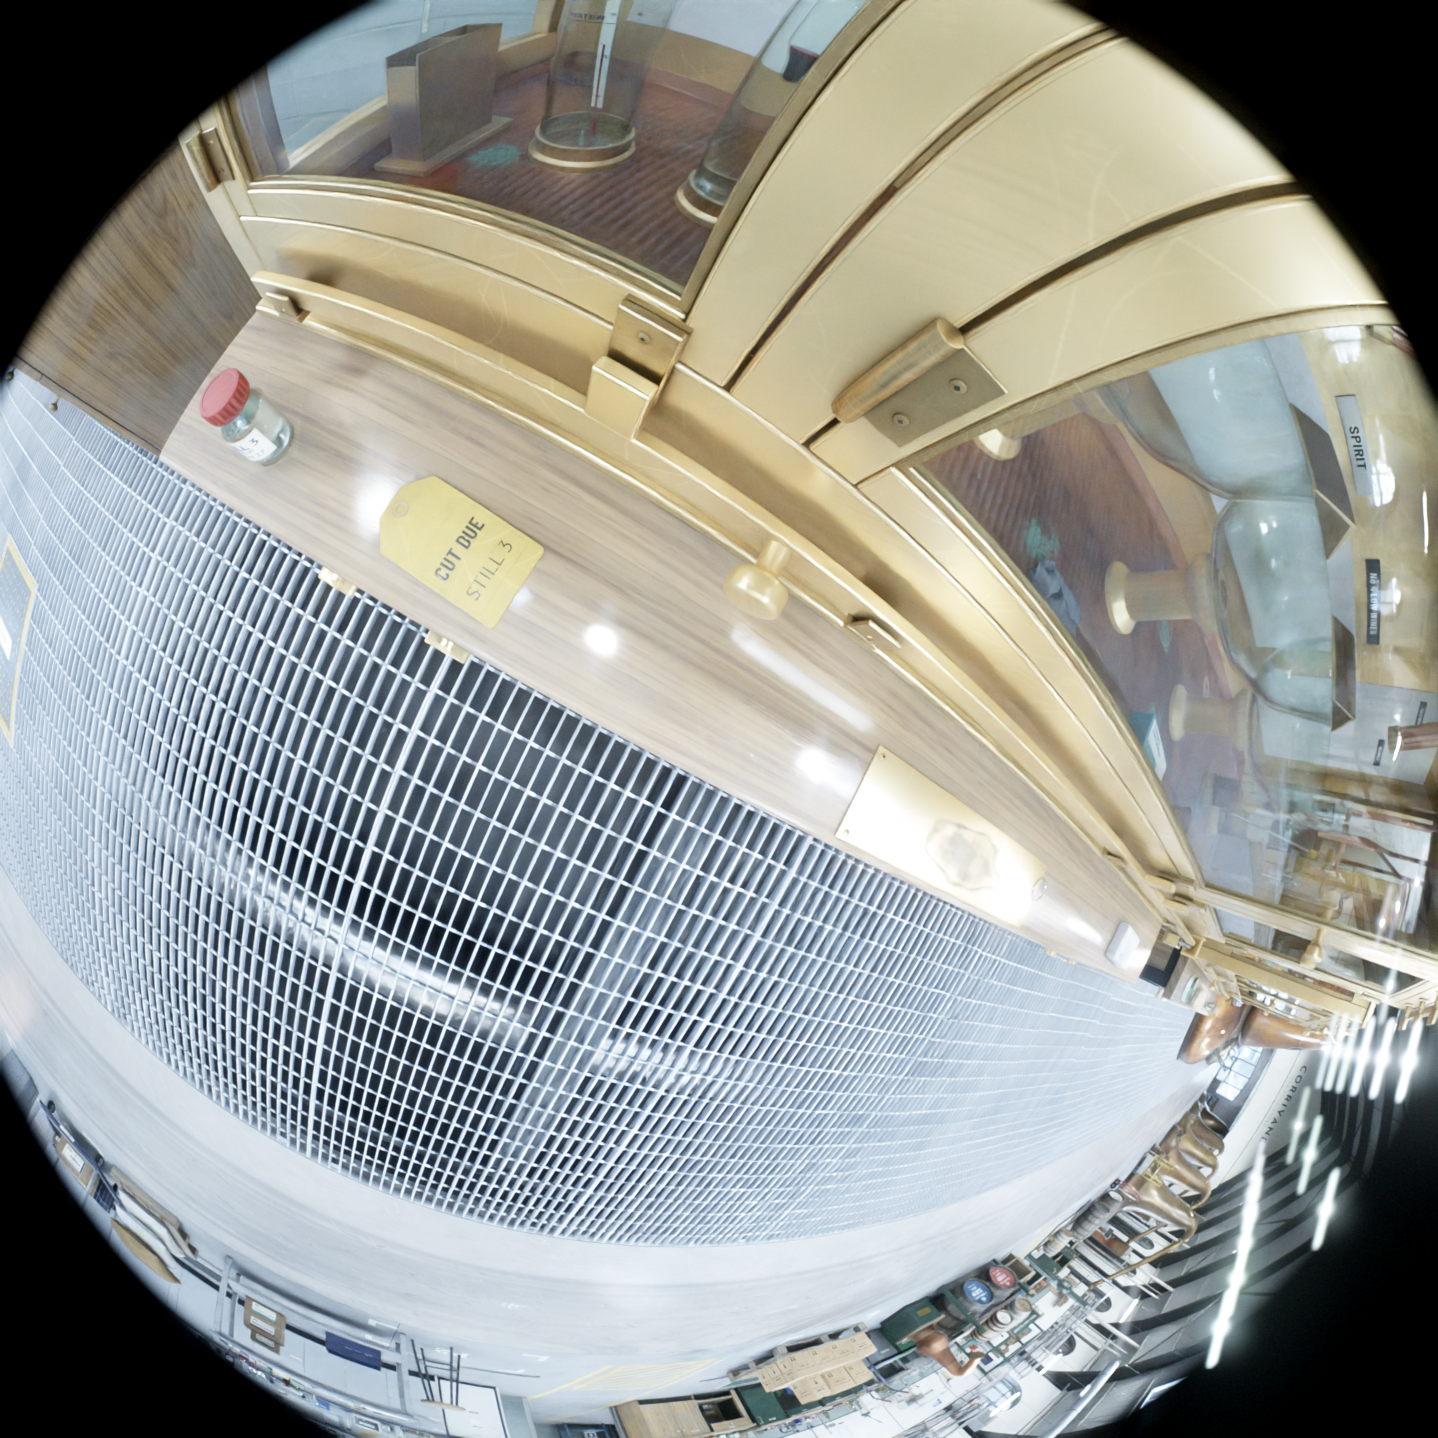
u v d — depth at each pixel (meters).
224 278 0.356
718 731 0.340
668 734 0.329
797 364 0.147
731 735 0.343
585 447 0.278
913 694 0.391
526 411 0.263
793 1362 1.767
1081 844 0.514
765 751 0.353
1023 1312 2.037
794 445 0.196
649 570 0.314
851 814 0.380
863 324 0.116
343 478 0.239
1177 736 0.441
